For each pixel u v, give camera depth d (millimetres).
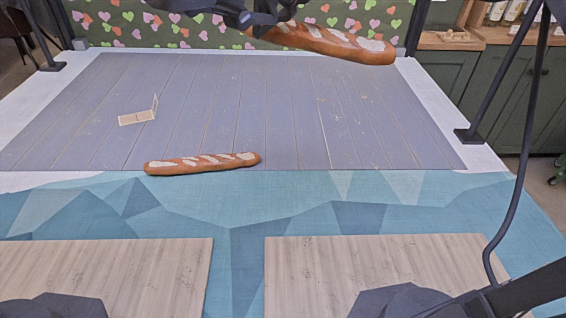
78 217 581
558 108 1790
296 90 980
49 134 760
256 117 855
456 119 898
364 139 801
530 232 601
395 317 380
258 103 911
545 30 234
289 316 455
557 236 596
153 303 460
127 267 501
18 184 636
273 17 324
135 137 766
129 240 539
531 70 1599
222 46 1197
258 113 871
